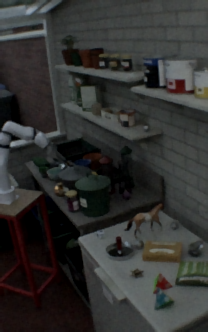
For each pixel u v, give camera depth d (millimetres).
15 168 3603
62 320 2502
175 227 1915
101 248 1852
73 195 2130
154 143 2200
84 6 2585
